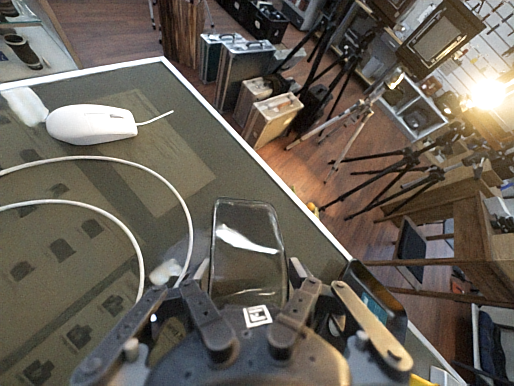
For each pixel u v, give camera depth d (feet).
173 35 4.260
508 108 2.014
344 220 4.988
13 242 0.389
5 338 0.330
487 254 2.386
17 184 0.432
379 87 10.046
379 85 9.076
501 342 4.834
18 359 0.327
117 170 0.547
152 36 4.916
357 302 0.310
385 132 8.694
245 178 0.729
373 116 8.876
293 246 0.693
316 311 0.367
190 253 0.524
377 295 0.721
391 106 9.707
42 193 0.447
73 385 0.167
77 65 2.720
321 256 0.726
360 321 0.265
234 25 7.026
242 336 0.242
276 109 3.759
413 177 5.660
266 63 4.234
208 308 0.273
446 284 5.856
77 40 3.891
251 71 4.105
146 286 0.464
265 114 3.592
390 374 0.197
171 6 3.726
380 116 9.287
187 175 0.636
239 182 0.710
